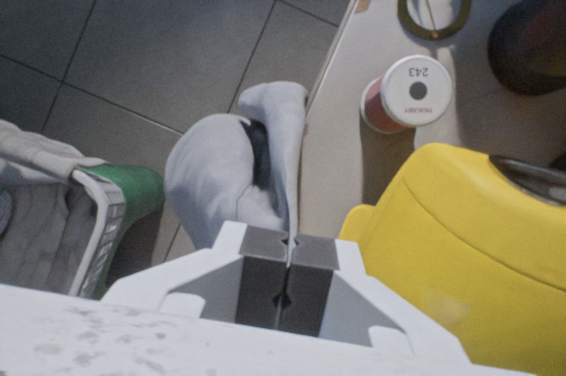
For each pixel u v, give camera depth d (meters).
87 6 1.002
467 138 0.223
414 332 0.061
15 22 1.000
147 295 0.059
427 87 0.177
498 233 0.110
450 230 0.118
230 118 0.346
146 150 1.028
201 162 0.224
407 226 0.130
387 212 0.143
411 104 0.177
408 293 0.124
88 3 1.002
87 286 0.675
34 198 0.722
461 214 0.117
